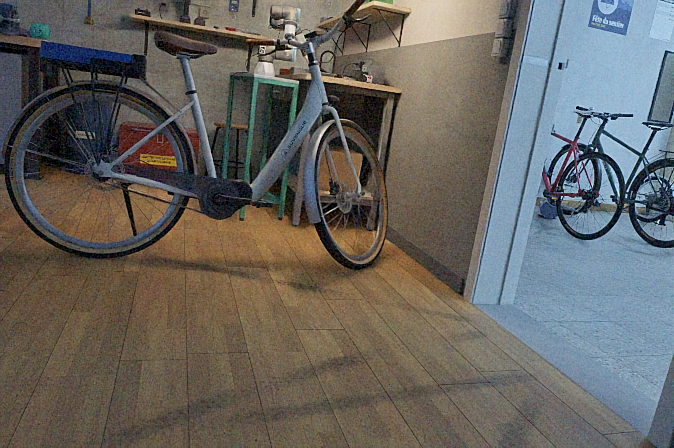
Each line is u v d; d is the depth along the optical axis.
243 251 2.487
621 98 5.418
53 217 2.597
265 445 1.138
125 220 2.726
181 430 1.147
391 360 1.609
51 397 1.194
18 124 1.973
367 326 1.835
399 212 2.989
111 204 3.013
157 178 3.826
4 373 1.258
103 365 1.356
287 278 2.204
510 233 2.178
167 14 3.962
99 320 1.598
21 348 1.379
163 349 1.481
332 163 2.445
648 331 2.176
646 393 1.623
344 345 1.665
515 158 2.092
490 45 2.208
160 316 1.684
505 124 2.052
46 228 2.045
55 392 1.215
